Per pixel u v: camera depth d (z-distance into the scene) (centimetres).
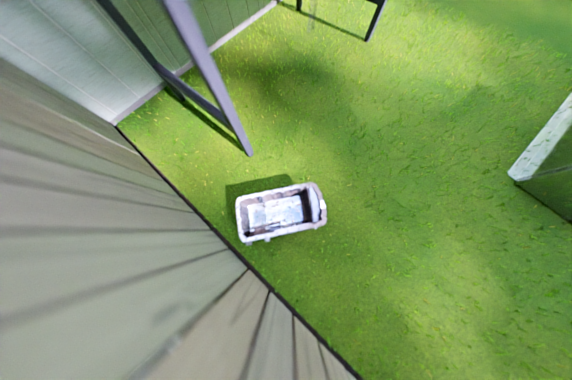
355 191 72.9
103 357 15.6
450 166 74.1
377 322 56.6
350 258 64.4
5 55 54.9
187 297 29.2
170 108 93.5
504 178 71.6
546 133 77.1
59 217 23.8
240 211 61.0
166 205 54.7
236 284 45.5
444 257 62.9
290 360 35.4
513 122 80.3
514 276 59.8
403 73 93.7
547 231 63.5
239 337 30.3
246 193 75.0
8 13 50.9
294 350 40.7
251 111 90.0
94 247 24.0
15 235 18.2
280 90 93.8
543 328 54.6
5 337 12.5
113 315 19.0
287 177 76.6
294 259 65.3
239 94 94.3
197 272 37.3
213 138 85.5
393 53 99.2
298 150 80.8
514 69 91.0
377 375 53.0
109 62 75.1
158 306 23.9
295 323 52.2
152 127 89.7
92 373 14.3
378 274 62.2
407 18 109.2
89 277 20.3
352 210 70.3
